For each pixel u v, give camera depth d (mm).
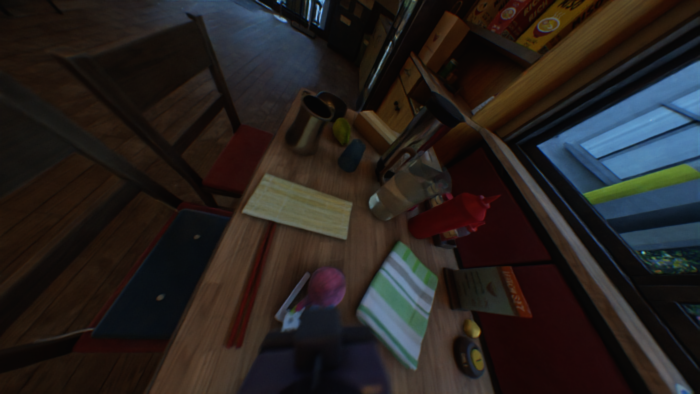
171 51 363
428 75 927
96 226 300
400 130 1075
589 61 561
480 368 325
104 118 850
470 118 810
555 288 497
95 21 1124
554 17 570
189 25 394
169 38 353
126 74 289
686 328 344
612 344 399
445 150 999
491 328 620
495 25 804
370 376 89
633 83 508
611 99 544
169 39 353
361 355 103
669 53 438
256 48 1891
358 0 2431
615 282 438
